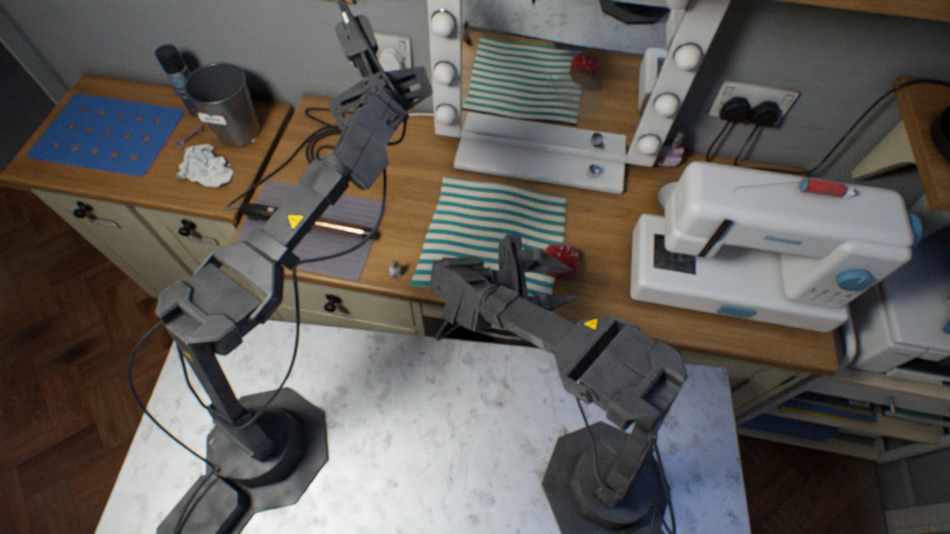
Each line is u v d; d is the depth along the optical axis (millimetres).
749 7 935
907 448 1444
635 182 1193
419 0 1044
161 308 578
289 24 1152
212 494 842
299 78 1283
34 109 2318
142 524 868
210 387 666
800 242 836
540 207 1151
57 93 1486
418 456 927
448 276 754
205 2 1144
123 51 1317
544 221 1133
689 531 874
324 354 1018
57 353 1764
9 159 2175
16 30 1307
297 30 1162
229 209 1119
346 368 1005
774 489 1585
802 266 919
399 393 982
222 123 1193
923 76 983
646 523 871
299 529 868
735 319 1027
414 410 967
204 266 628
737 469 924
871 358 1067
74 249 1966
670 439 948
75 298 1866
